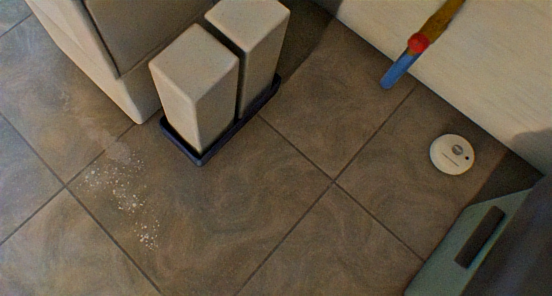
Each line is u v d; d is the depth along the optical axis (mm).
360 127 780
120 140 766
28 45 838
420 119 787
